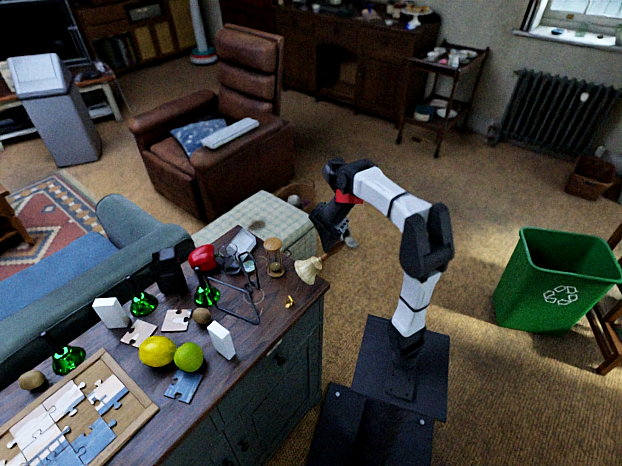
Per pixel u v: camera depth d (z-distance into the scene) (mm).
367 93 3563
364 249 2374
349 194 852
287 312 1019
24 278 1648
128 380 870
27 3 3173
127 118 3837
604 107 2785
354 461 1473
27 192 2874
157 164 2410
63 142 3007
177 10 4848
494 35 3009
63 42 3449
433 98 3541
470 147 3316
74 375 880
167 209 2704
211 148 2111
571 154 2956
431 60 2883
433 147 3324
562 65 2818
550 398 1659
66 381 870
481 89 3296
